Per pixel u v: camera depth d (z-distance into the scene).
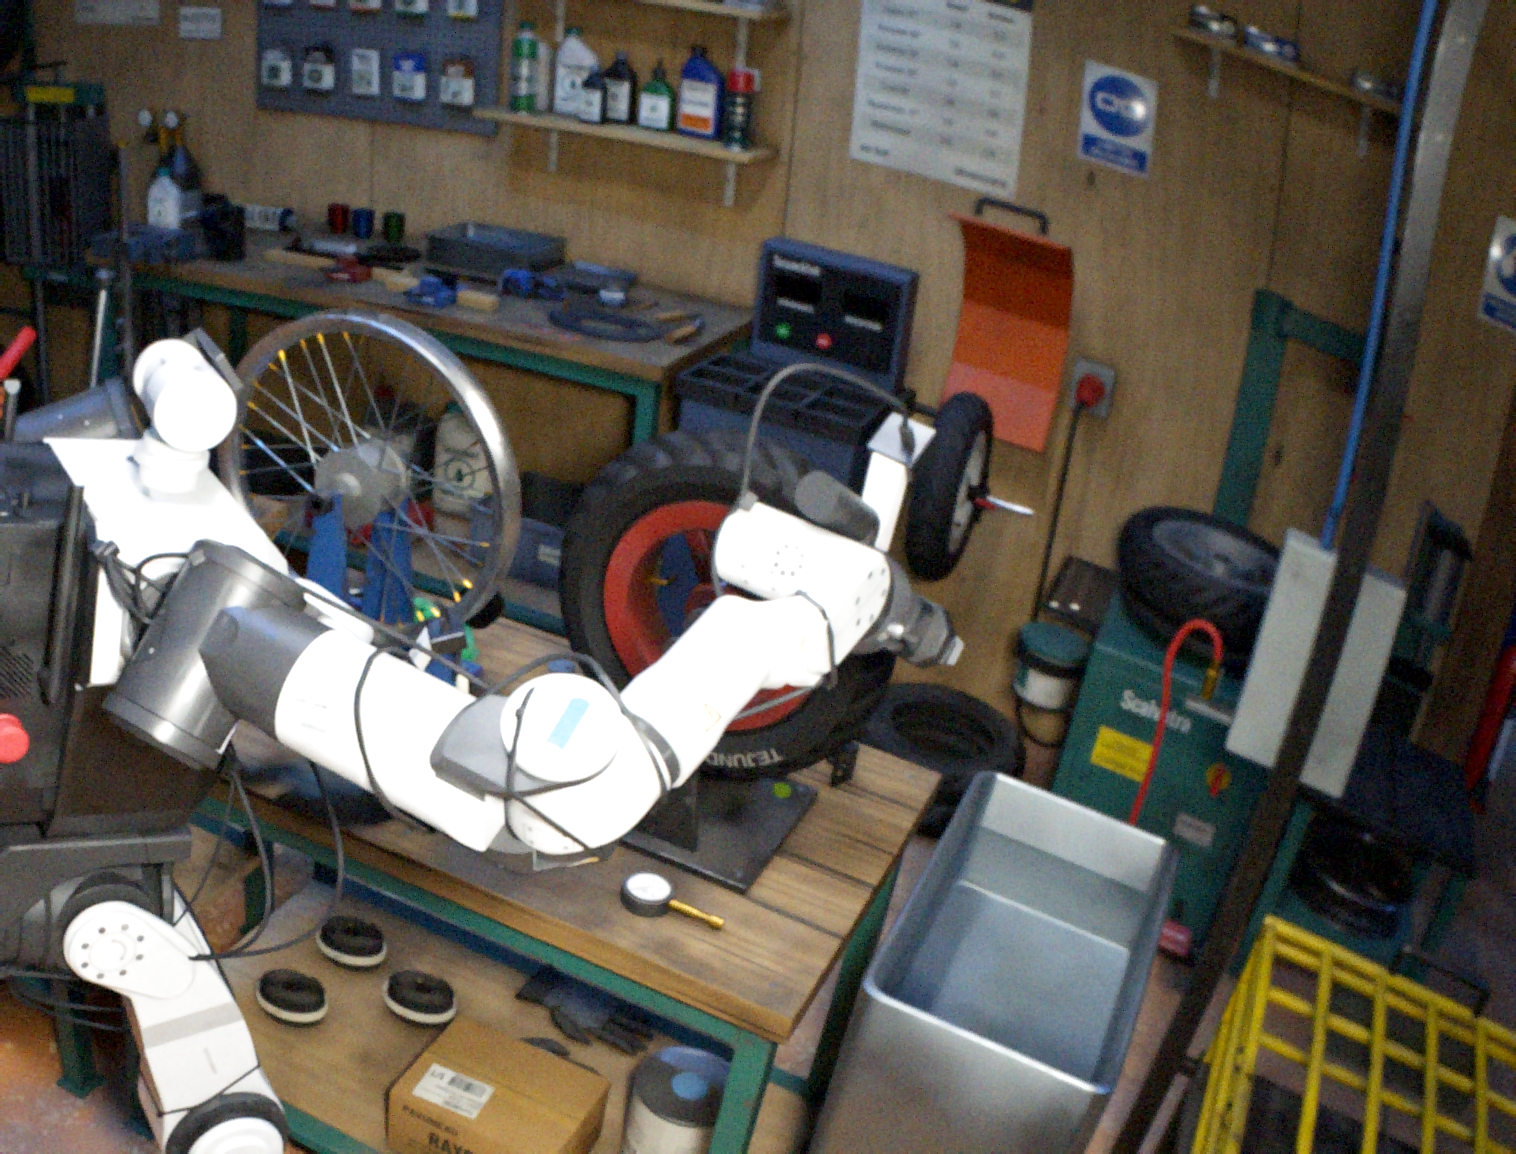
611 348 3.094
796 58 3.053
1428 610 2.466
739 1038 1.634
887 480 1.077
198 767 1.084
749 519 1.062
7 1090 2.560
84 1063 2.537
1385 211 2.329
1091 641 3.366
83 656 1.158
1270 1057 2.625
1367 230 2.385
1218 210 2.617
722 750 1.740
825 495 1.018
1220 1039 1.766
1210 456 2.939
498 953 2.568
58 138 4.153
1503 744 2.733
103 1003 2.745
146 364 1.214
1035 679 2.848
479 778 0.949
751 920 1.685
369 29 3.637
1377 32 2.118
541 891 1.723
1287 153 2.423
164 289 3.714
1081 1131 1.397
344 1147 2.207
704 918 1.667
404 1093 2.130
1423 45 1.028
